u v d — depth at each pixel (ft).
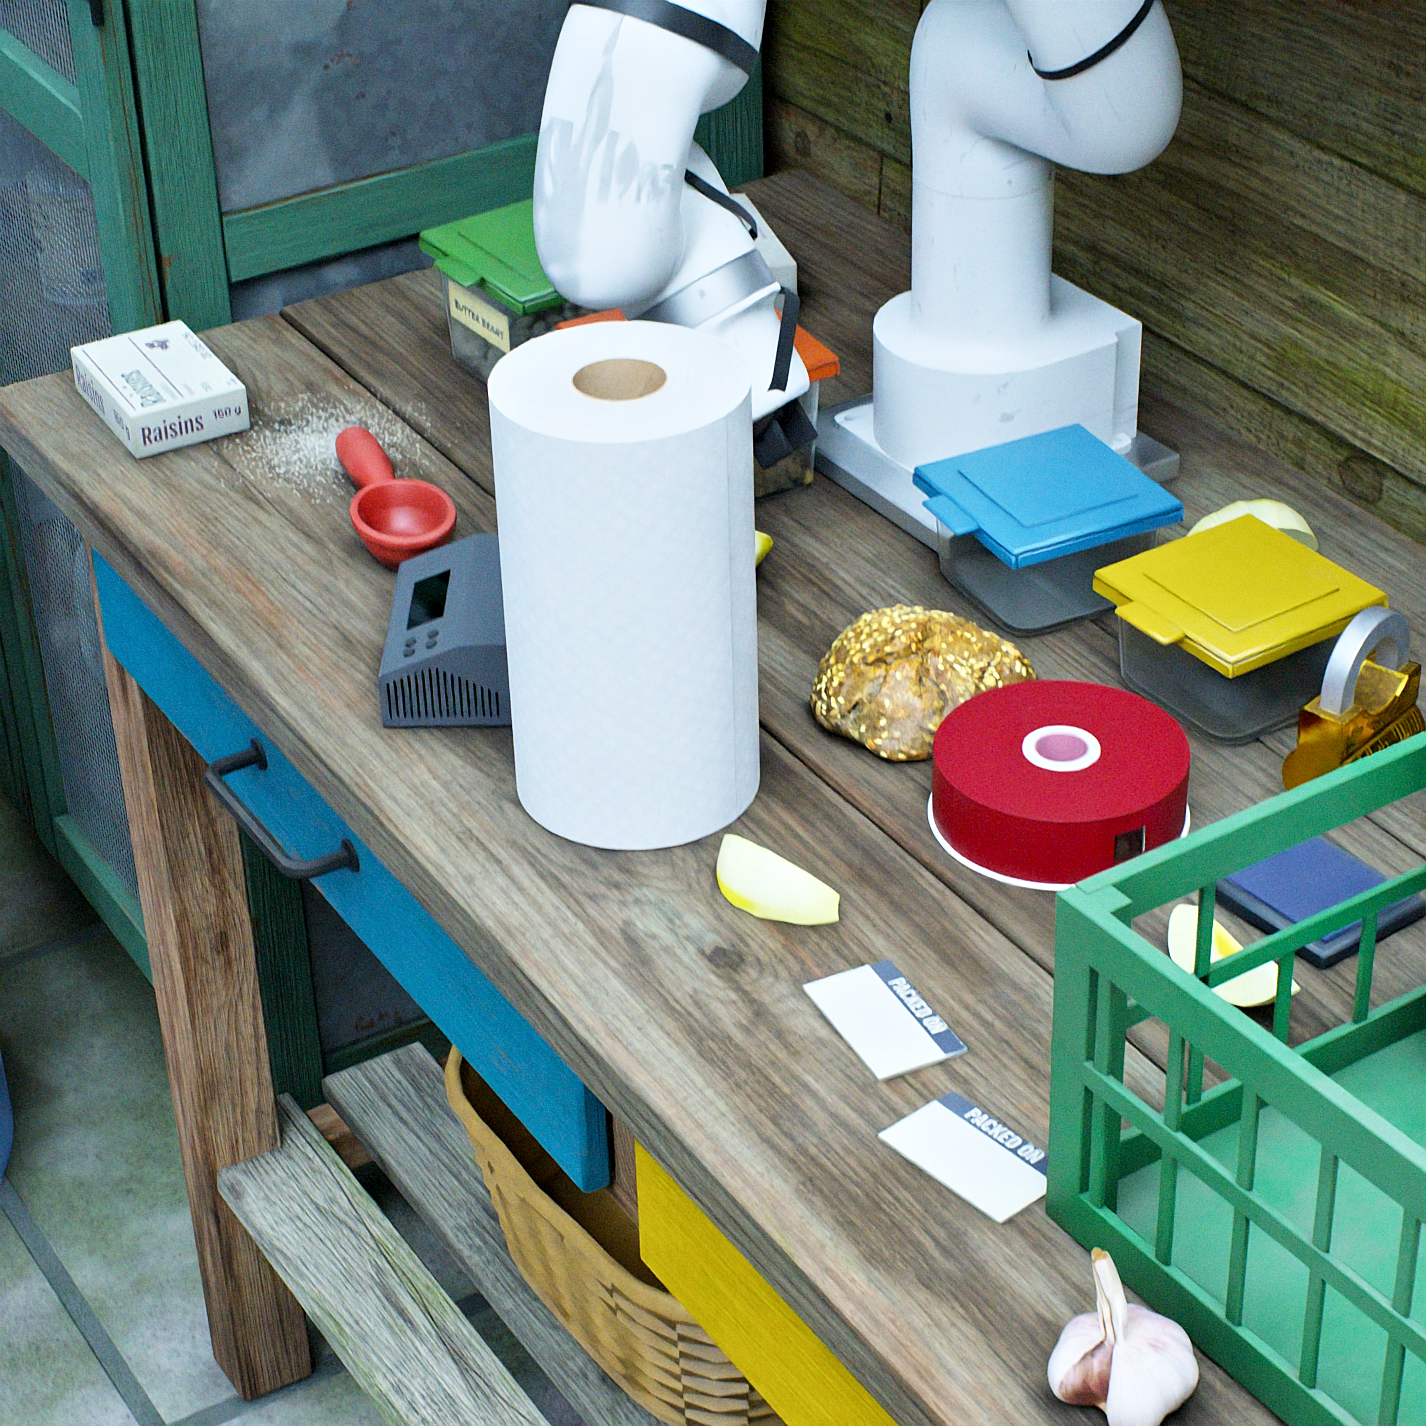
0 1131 8.652
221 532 6.007
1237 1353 4.034
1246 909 4.878
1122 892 4.077
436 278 6.930
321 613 5.746
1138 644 5.579
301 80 6.812
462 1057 7.074
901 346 5.928
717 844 5.105
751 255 5.282
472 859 5.089
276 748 5.848
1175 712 5.391
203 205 6.795
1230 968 4.304
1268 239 6.127
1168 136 5.449
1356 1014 4.528
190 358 6.414
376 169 7.017
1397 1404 3.778
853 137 7.334
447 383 6.504
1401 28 5.606
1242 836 4.164
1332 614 5.231
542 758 5.071
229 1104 7.430
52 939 9.612
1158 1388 3.921
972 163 5.682
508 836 5.140
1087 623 5.641
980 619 5.664
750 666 5.057
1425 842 5.052
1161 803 4.957
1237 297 6.255
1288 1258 4.228
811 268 6.917
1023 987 4.770
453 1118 7.648
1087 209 6.606
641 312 5.276
